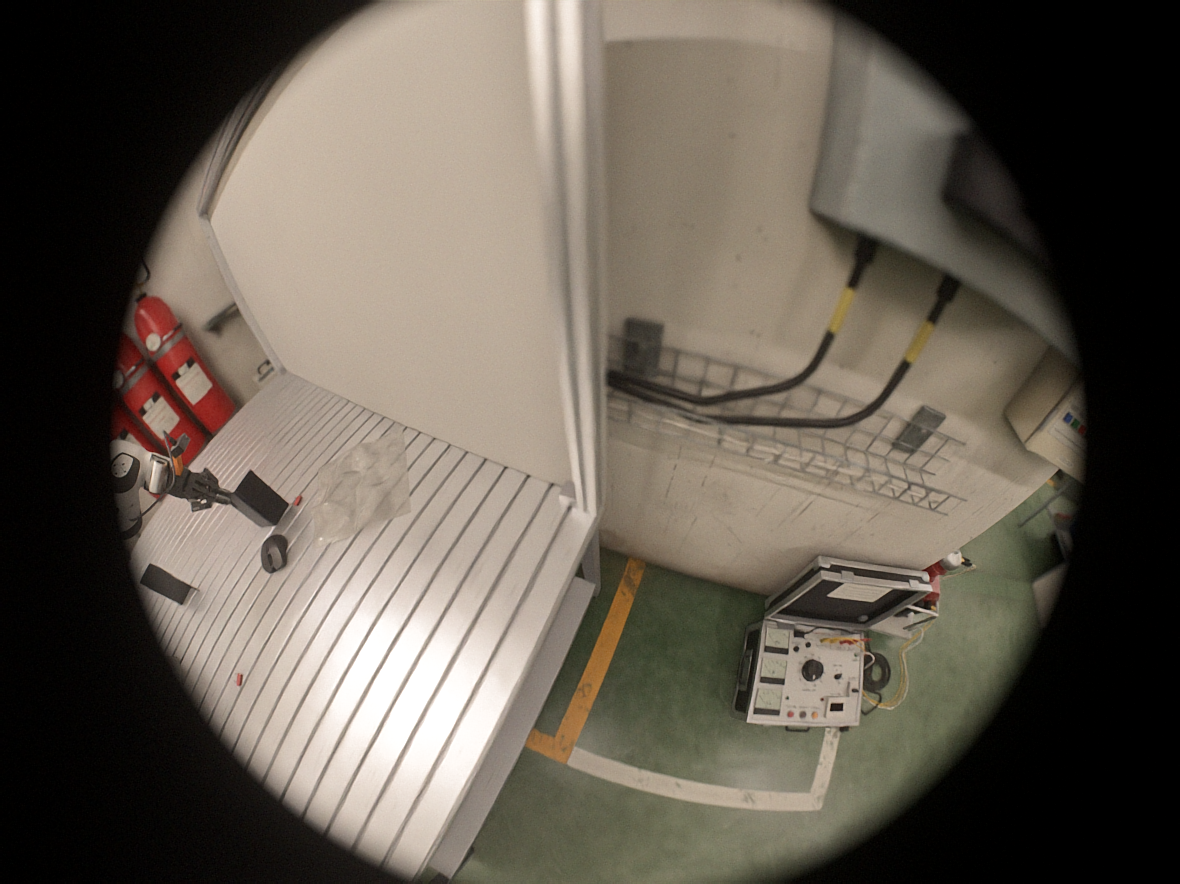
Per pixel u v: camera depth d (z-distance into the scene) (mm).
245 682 253
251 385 1378
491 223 272
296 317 608
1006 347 203
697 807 534
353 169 249
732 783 581
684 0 124
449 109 182
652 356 508
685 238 358
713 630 996
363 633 395
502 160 217
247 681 254
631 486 836
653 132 268
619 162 310
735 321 415
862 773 465
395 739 279
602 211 232
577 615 865
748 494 675
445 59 139
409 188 260
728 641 960
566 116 150
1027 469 258
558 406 447
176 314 699
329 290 458
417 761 261
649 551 1118
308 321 591
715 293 398
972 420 300
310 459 670
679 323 456
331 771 202
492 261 308
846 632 771
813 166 225
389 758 253
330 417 790
